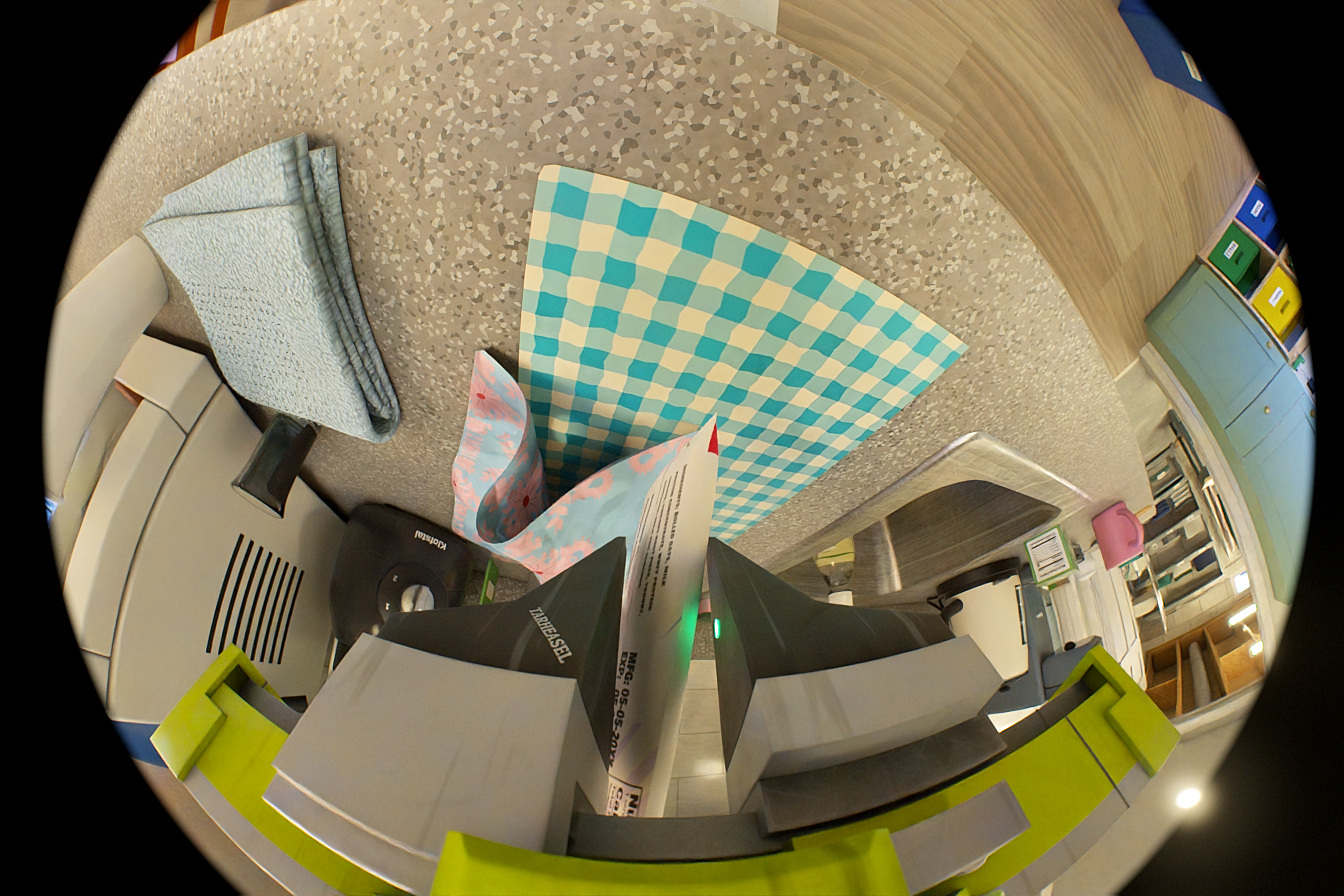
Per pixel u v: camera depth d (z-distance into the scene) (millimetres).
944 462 194
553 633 51
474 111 66
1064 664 341
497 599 448
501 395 148
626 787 52
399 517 279
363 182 74
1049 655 395
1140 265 624
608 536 166
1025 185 625
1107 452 191
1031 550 361
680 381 152
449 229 95
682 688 68
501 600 449
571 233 100
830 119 69
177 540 80
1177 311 583
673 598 79
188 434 96
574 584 69
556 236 100
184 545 86
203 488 109
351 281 101
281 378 116
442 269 107
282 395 122
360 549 249
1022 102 431
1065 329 108
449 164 77
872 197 86
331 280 92
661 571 87
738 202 92
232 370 102
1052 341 115
